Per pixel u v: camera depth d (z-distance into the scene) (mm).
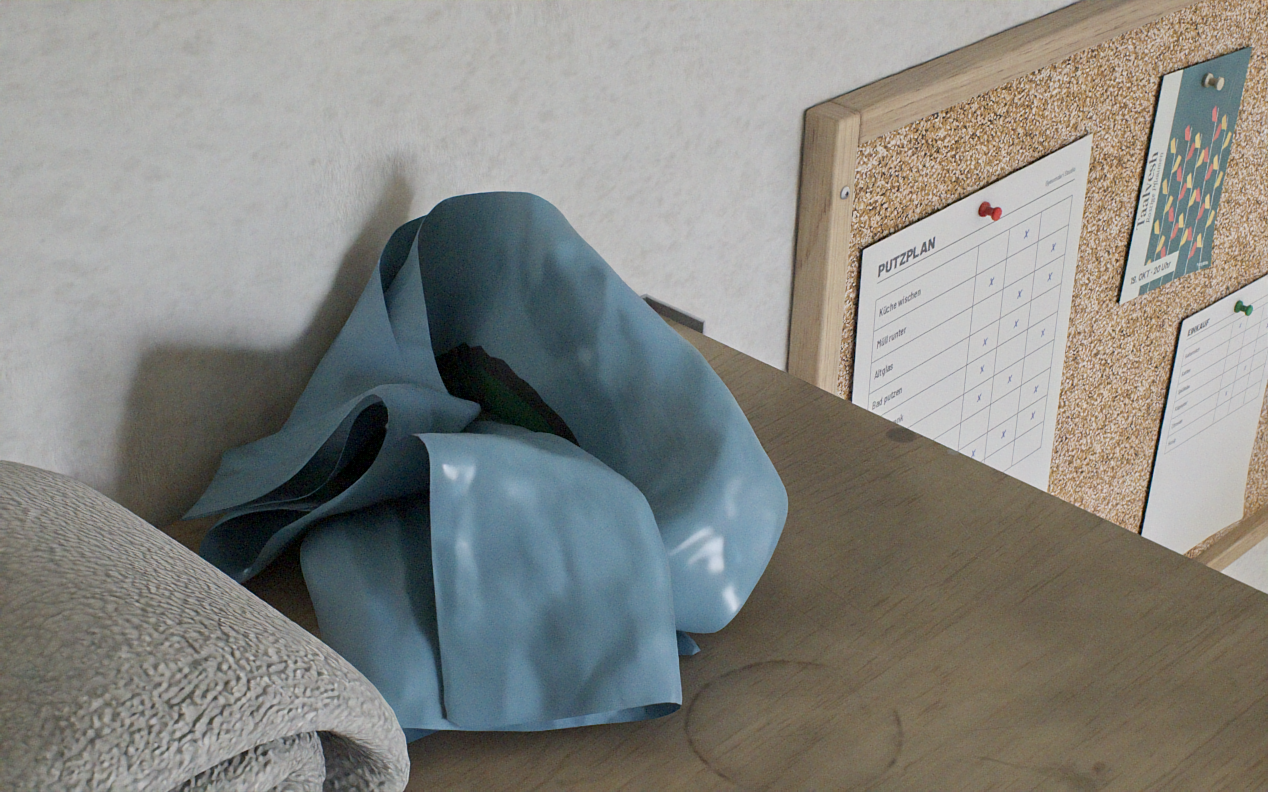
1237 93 1324
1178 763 695
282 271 810
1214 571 794
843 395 1120
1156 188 1291
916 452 864
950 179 1120
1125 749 701
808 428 879
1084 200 1229
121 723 468
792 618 761
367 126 815
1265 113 1371
